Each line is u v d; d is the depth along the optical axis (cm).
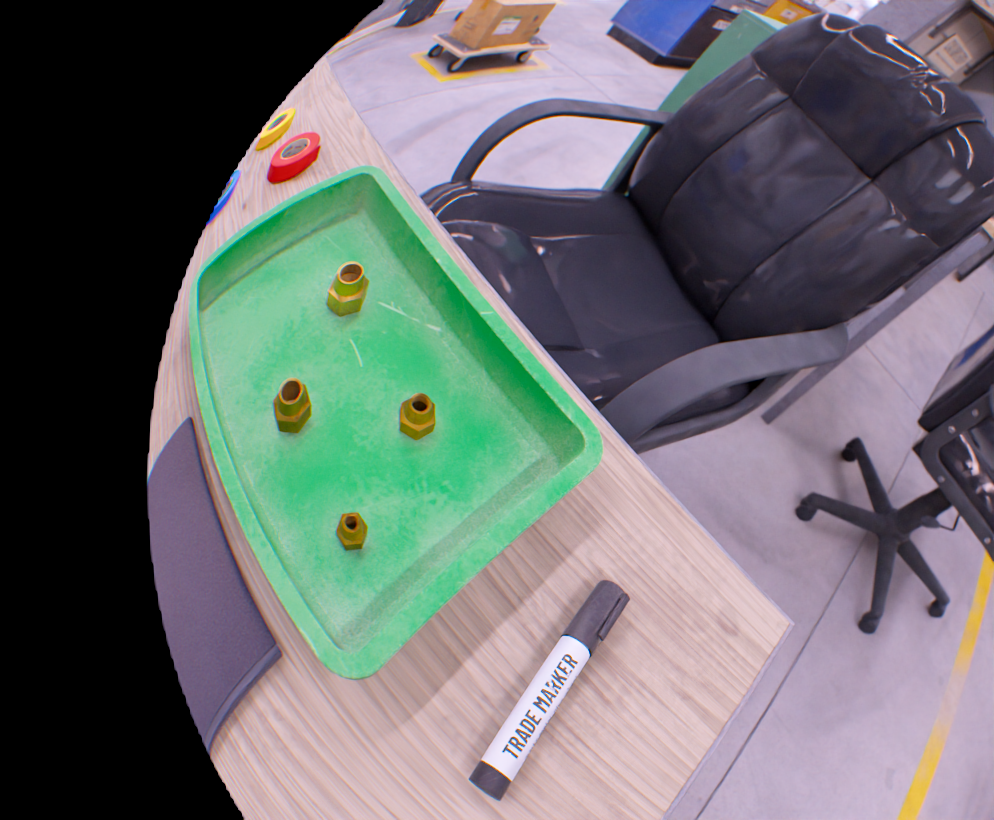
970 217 70.1
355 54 128.3
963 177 67.1
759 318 85.0
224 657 14.1
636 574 32.9
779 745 127.1
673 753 28.8
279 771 14.3
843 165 77.9
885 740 147.3
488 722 23.6
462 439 29.1
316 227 26.3
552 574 29.6
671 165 87.7
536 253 79.8
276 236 22.8
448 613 24.9
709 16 253.0
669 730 29.4
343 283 24.7
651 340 85.3
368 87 130.4
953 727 166.7
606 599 29.1
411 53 154.6
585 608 28.5
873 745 143.9
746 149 83.6
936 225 71.3
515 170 161.8
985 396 117.1
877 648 162.2
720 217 87.9
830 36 70.3
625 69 255.8
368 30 138.5
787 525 162.9
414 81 148.8
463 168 73.5
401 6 151.1
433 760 20.8
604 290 86.7
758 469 166.2
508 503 29.3
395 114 136.0
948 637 185.7
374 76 134.3
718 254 89.4
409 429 26.4
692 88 129.9
